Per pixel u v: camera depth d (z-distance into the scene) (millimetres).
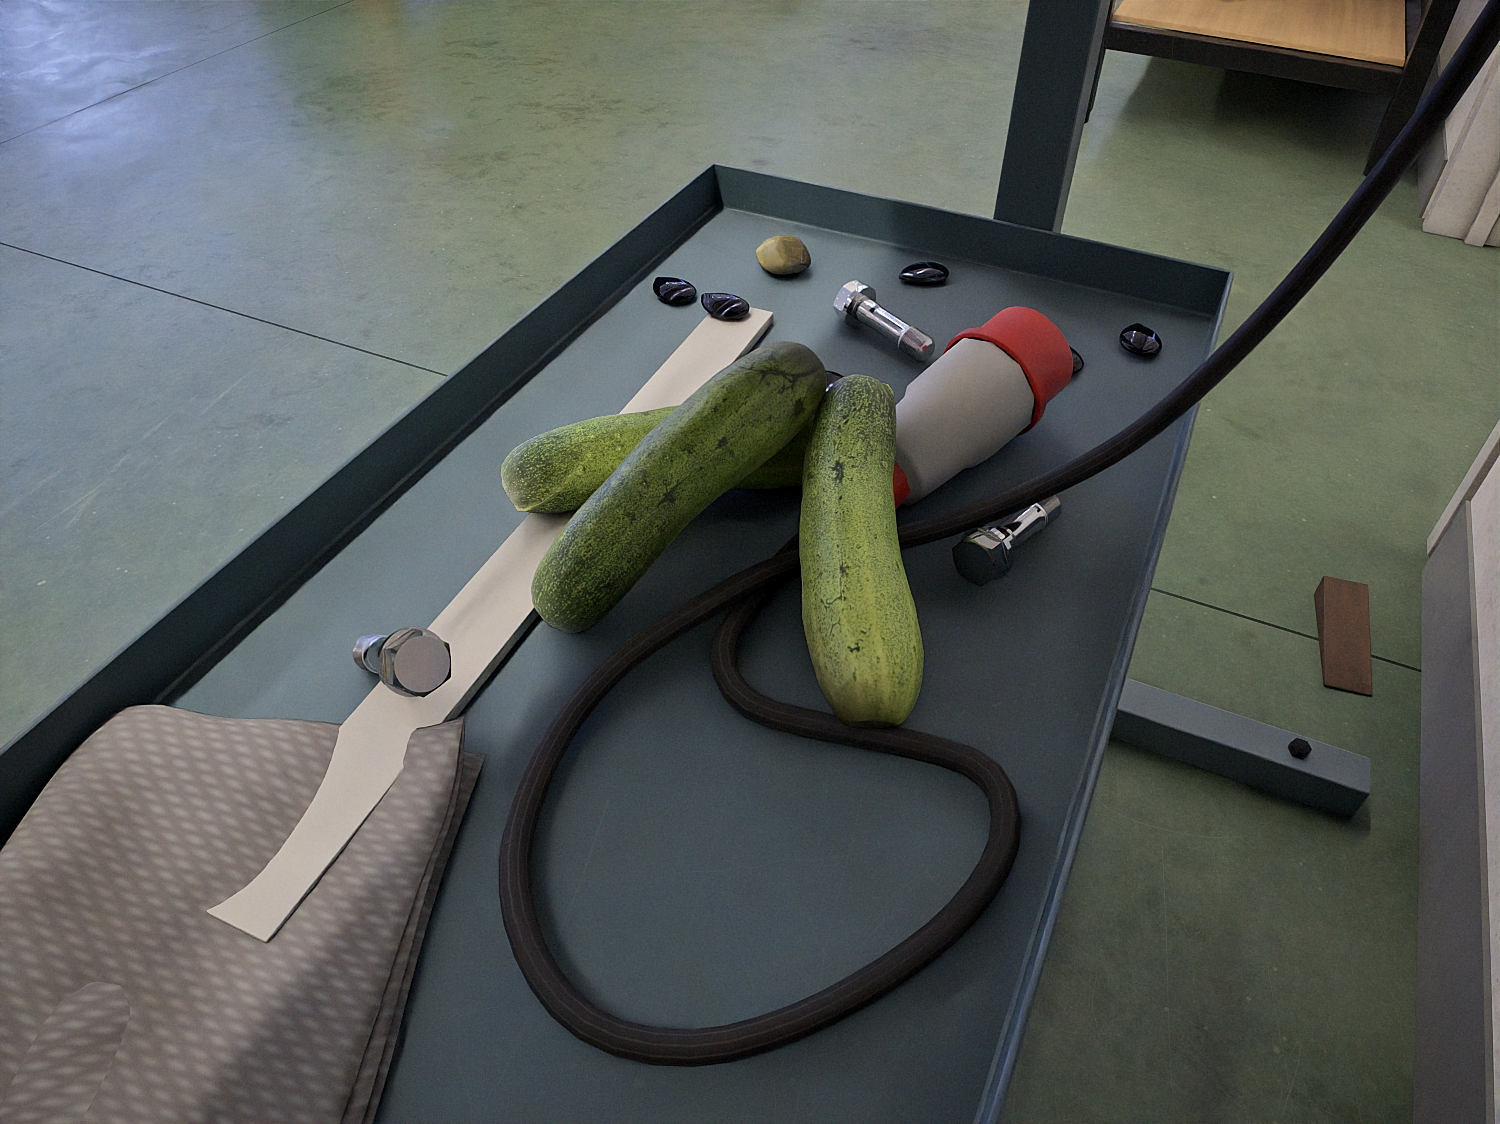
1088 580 477
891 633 394
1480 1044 643
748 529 500
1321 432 1270
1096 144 1912
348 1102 306
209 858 357
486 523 502
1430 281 1553
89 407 1289
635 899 361
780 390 448
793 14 2467
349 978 332
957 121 1984
